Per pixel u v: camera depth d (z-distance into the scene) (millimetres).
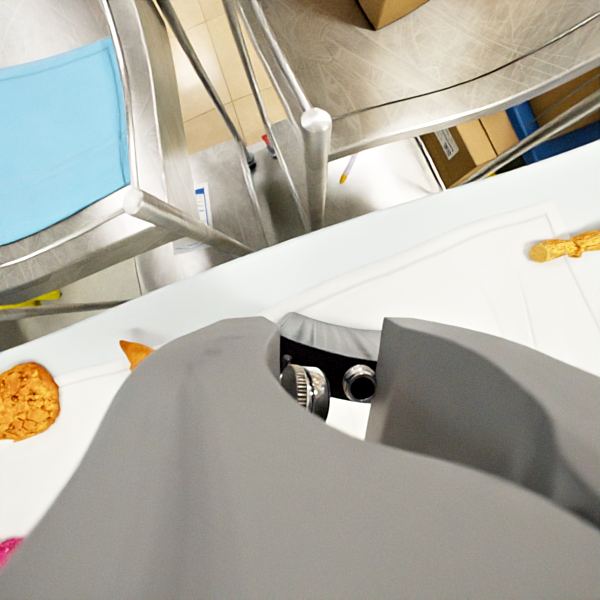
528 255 193
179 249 851
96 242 233
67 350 235
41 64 246
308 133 173
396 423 73
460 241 200
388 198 793
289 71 176
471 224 199
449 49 204
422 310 202
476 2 202
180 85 1154
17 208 240
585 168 190
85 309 556
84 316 1176
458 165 849
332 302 209
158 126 231
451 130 796
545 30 196
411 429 66
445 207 202
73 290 1186
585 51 193
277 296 214
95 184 230
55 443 234
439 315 201
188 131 1139
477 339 54
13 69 248
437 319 201
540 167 194
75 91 241
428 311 202
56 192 235
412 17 208
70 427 233
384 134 209
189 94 1146
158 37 329
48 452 235
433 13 206
